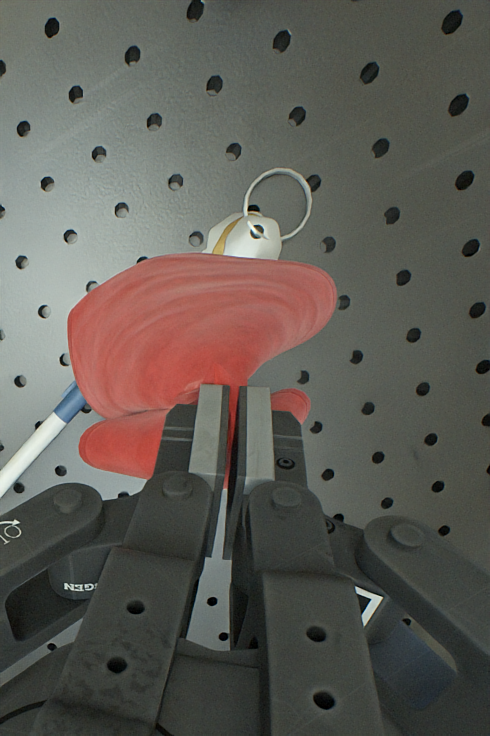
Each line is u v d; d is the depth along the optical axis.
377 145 0.178
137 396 0.152
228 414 0.109
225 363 0.115
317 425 0.231
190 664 0.064
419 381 0.206
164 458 0.100
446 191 0.175
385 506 0.237
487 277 0.184
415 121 0.168
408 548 0.068
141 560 0.070
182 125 0.184
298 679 0.054
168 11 0.170
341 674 0.053
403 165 0.174
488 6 0.153
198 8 0.171
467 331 0.193
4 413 0.258
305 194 0.184
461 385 0.202
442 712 0.065
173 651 0.060
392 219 0.186
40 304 0.230
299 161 0.181
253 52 0.170
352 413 0.219
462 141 0.168
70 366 0.240
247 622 0.073
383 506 0.237
